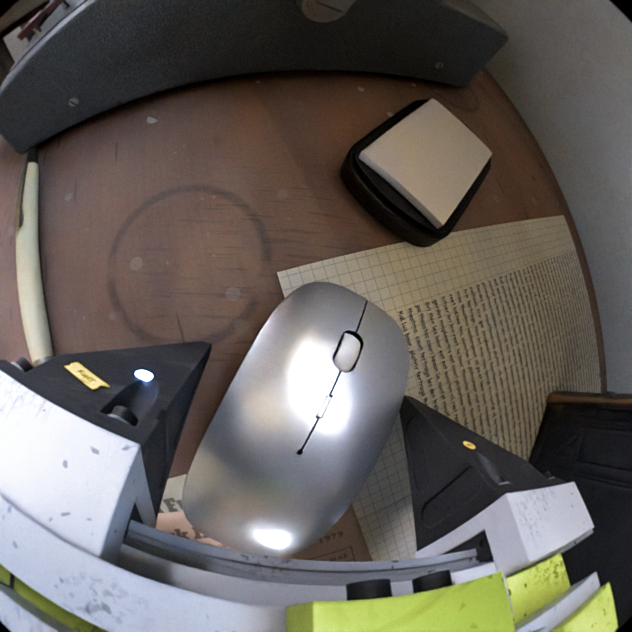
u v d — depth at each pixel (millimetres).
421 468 89
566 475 102
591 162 138
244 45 97
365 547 113
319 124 132
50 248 98
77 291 100
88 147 105
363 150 112
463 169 123
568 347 155
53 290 97
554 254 160
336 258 124
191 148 117
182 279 111
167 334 107
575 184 164
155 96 115
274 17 83
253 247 118
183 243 112
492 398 134
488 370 135
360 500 115
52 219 98
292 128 128
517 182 161
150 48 77
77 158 103
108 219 106
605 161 124
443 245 137
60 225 100
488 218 148
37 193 92
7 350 87
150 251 109
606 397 100
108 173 107
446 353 130
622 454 73
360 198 125
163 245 110
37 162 92
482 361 135
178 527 97
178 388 64
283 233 121
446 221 120
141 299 106
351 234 127
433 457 84
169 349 83
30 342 81
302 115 130
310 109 132
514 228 152
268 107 127
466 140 127
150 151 112
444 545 61
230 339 112
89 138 105
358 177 117
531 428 140
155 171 112
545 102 151
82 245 102
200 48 90
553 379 148
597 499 75
